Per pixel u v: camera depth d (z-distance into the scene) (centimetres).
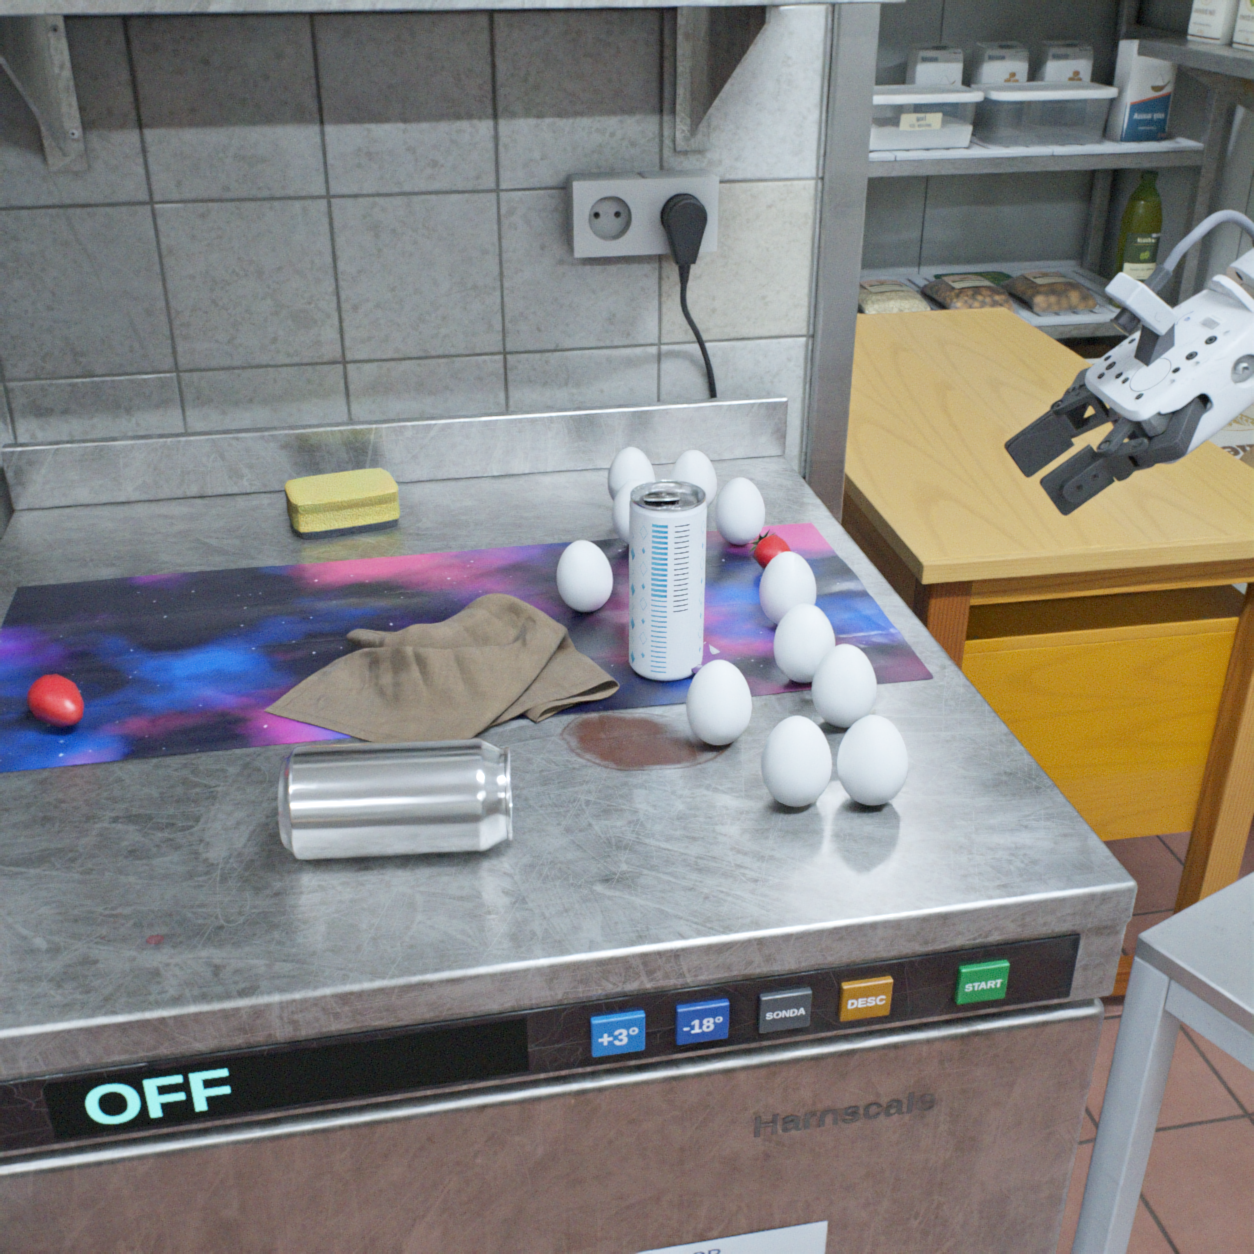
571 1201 85.2
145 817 87.5
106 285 125.8
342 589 115.4
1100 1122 94.2
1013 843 85.2
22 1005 72.9
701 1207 87.7
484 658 98.6
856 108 130.1
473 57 123.2
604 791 90.1
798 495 133.4
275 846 84.9
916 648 106.9
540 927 78.4
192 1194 79.0
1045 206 340.1
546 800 89.2
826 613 111.6
